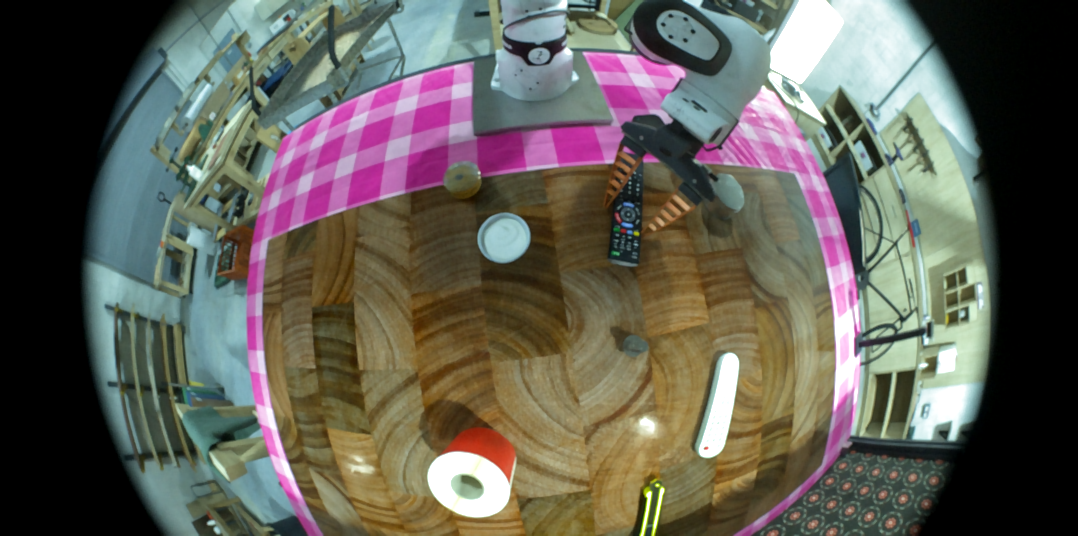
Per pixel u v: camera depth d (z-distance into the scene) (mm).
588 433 364
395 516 314
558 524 323
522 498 337
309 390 365
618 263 415
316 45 816
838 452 291
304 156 487
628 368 386
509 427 366
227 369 1064
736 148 485
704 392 374
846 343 376
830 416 332
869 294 1098
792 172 482
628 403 373
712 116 225
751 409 361
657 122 462
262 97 1235
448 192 448
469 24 1808
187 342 1032
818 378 363
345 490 318
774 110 542
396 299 407
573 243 427
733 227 438
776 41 570
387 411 366
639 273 417
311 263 420
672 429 361
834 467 260
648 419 367
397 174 460
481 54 1651
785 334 391
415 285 412
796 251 430
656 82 525
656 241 429
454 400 374
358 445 347
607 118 474
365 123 498
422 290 411
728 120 233
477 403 374
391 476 337
